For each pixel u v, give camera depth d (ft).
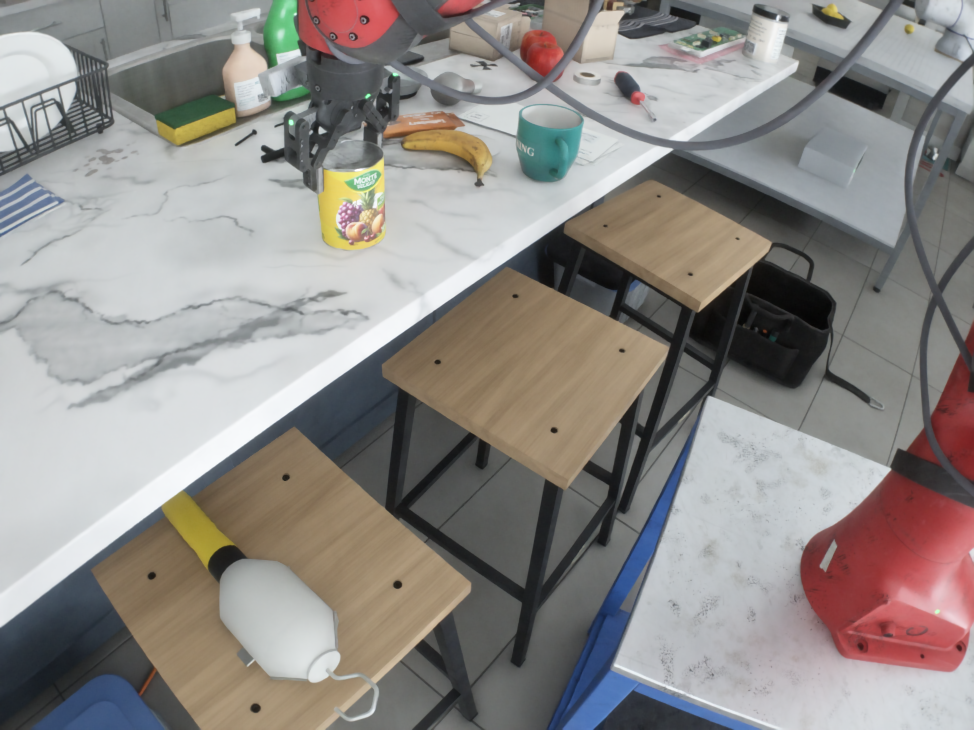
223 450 1.659
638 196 4.490
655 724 3.061
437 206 2.524
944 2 7.231
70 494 1.420
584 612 4.371
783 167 8.493
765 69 4.579
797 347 5.894
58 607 3.313
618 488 4.172
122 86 3.795
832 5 7.627
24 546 1.291
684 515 2.110
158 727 2.761
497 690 3.911
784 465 2.296
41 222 2.302
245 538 2.313
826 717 1.579
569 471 2.681
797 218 8.933
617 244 3.993
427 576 2.278
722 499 2.167
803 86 11.826
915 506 1.473
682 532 2.060
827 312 6.266
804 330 5.772
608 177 2.846
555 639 4.207
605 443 5.542
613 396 3.021
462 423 2.905
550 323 3.376
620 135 3.204
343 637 2.072
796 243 8.381
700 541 2.036
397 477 3.666
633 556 3.336
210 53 4.226
